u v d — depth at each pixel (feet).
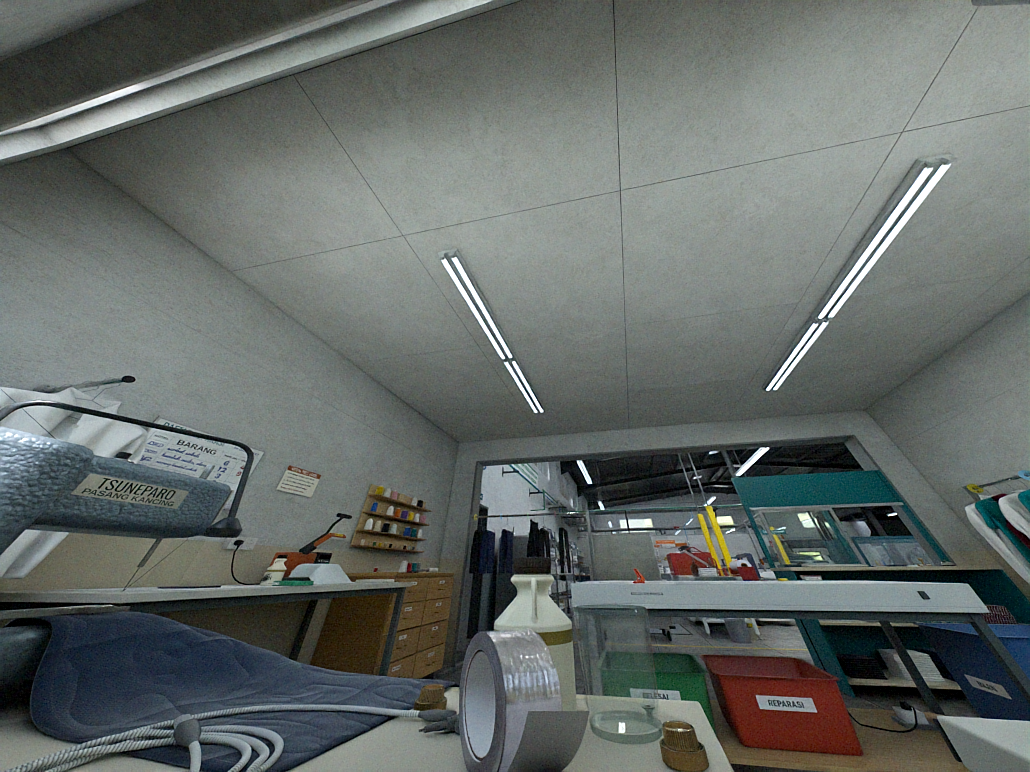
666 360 10.304
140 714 1.049
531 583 1.169
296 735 0.909
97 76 0.675
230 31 0.621
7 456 1.056
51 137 3.566
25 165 4.702
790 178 5.566
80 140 4.311
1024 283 7.620
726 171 5.464
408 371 10.788
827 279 7.488
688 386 11.745
